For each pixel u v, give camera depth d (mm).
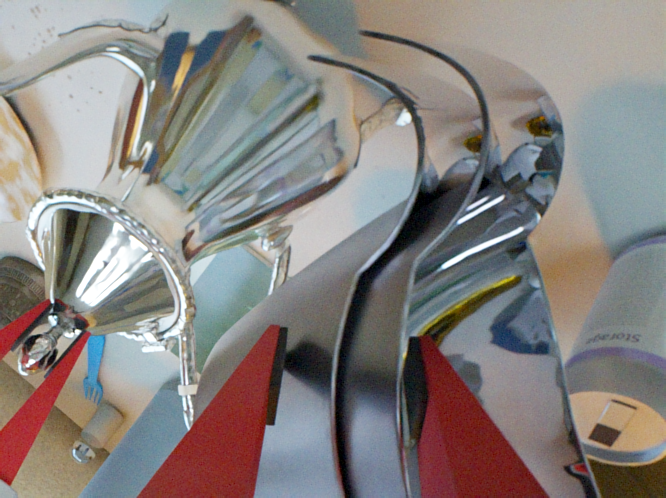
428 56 416
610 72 368
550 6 361
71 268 383
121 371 930
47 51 375
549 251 466
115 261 376
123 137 411
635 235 424
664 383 361
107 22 390
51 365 387
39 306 384
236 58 384
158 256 371
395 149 475
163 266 374
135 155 401
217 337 744
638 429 379
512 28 379
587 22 357
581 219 437
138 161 398
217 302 700
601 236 437
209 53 388
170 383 857
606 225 430
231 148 390
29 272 848
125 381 944
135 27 397
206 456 135
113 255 376
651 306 380
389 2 406
